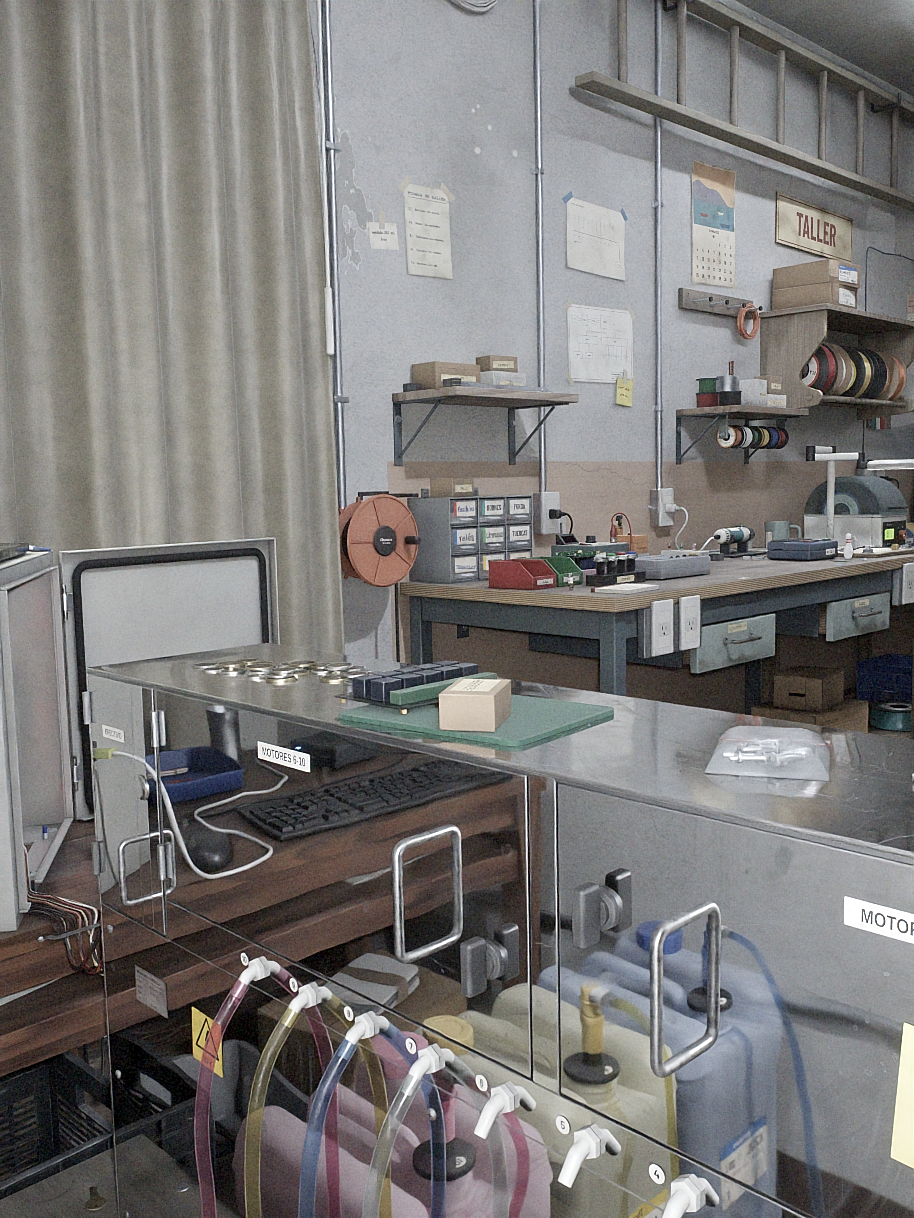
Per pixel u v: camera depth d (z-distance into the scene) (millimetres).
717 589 2437
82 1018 1283
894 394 4037
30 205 1923
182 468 2156
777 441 3520
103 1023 1302
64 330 1949
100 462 1965
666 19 3259
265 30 2165
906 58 4020
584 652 2663
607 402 3177
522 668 2991
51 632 1567
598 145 3077
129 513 2044
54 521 1982
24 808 1584
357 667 1055
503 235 2835
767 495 3831
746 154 3604
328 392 2342
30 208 1924
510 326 2874
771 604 2643
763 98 3655
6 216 1883
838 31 3763
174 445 2145
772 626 2650
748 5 3541
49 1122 1636
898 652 4658
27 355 1935
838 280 3620
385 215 2558
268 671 1043
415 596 2631
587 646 2655
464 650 2830
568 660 3126
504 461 2890
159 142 2090
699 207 3431
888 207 4336
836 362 3654
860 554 3127
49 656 1570
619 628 2221
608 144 3108
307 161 2293
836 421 4148
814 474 4055
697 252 3439
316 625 2363
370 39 2495
